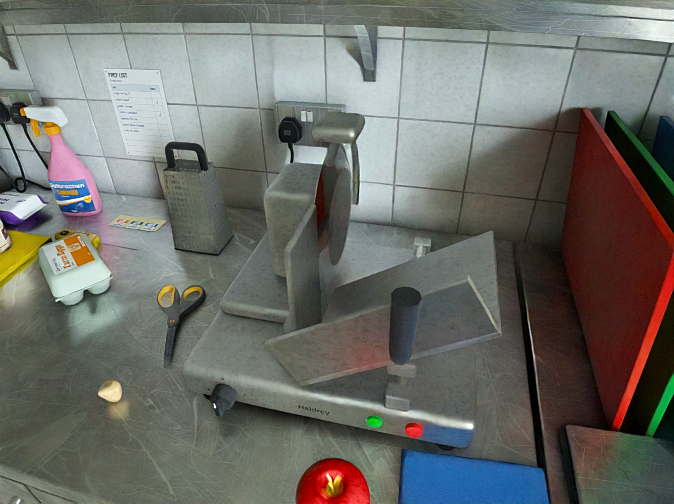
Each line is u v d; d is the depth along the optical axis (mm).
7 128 1151
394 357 401
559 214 920
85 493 530
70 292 786
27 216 1042
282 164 1012
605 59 739
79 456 569
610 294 598
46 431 599
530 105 813
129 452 575
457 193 950
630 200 531
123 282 867
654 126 778
